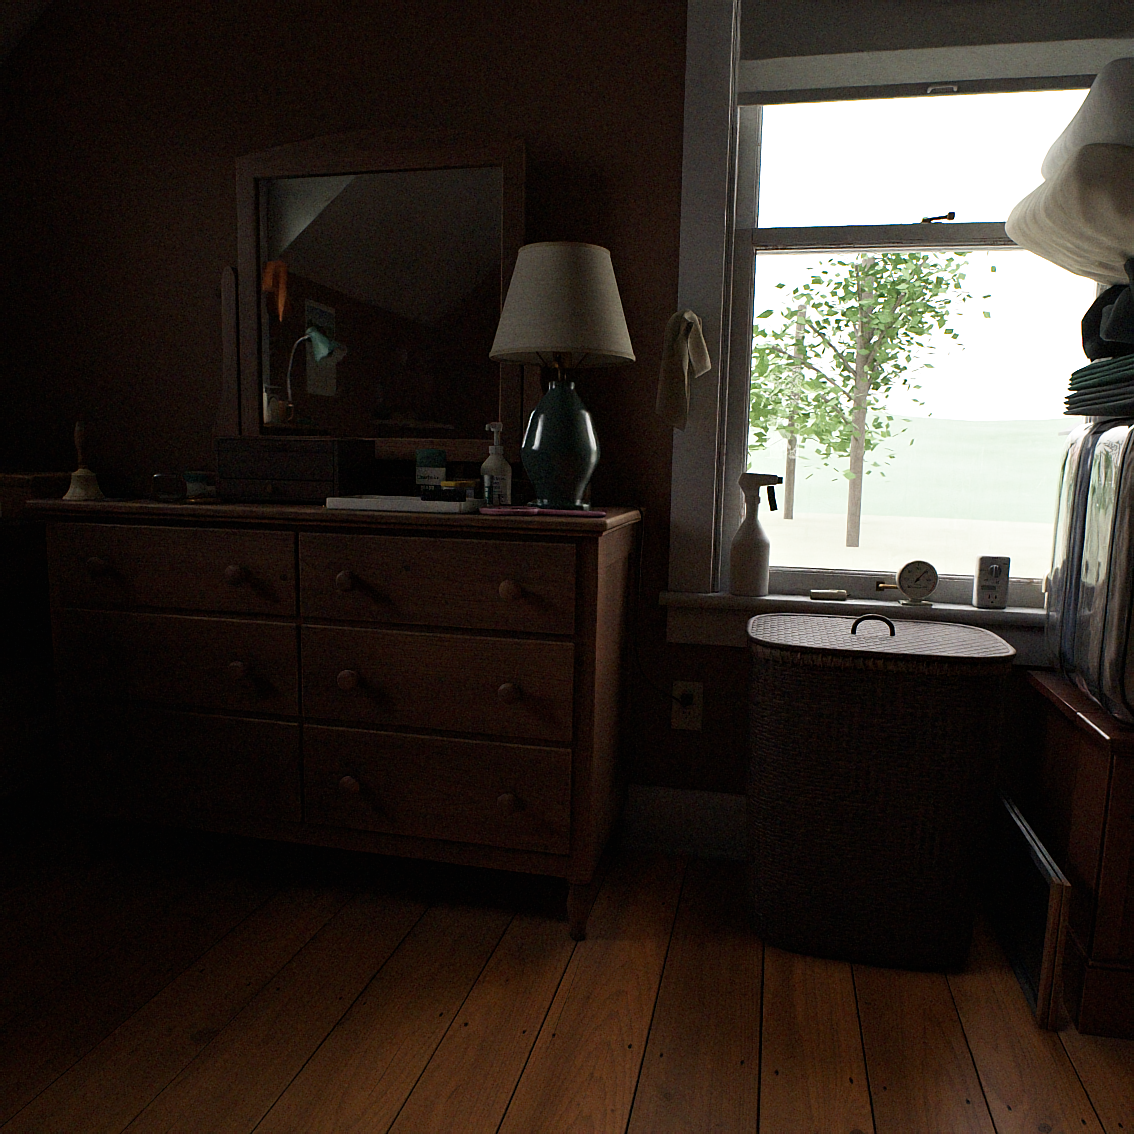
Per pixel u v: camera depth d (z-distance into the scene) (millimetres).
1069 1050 1366
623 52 1869
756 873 1642
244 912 1735
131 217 2172
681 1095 1258
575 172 1923
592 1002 1474
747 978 1553
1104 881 1382
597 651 1585
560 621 1569
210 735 1759
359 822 1709
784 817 1581
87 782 1841
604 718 1734
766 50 1772
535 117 1927
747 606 1916
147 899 1774
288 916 1725
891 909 1558
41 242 2237
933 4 1695
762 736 1590
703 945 1657
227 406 2037
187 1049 1328
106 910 1726
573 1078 1289
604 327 1590
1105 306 1563
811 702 1535
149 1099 1220
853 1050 1363
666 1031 1402
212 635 1729
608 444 1983
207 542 1705
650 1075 1299
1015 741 1871
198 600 1726
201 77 2085
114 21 2117
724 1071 1311
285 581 1679
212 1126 1175
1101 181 1268
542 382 1883
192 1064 1295
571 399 1670
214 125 2093
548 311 1569
